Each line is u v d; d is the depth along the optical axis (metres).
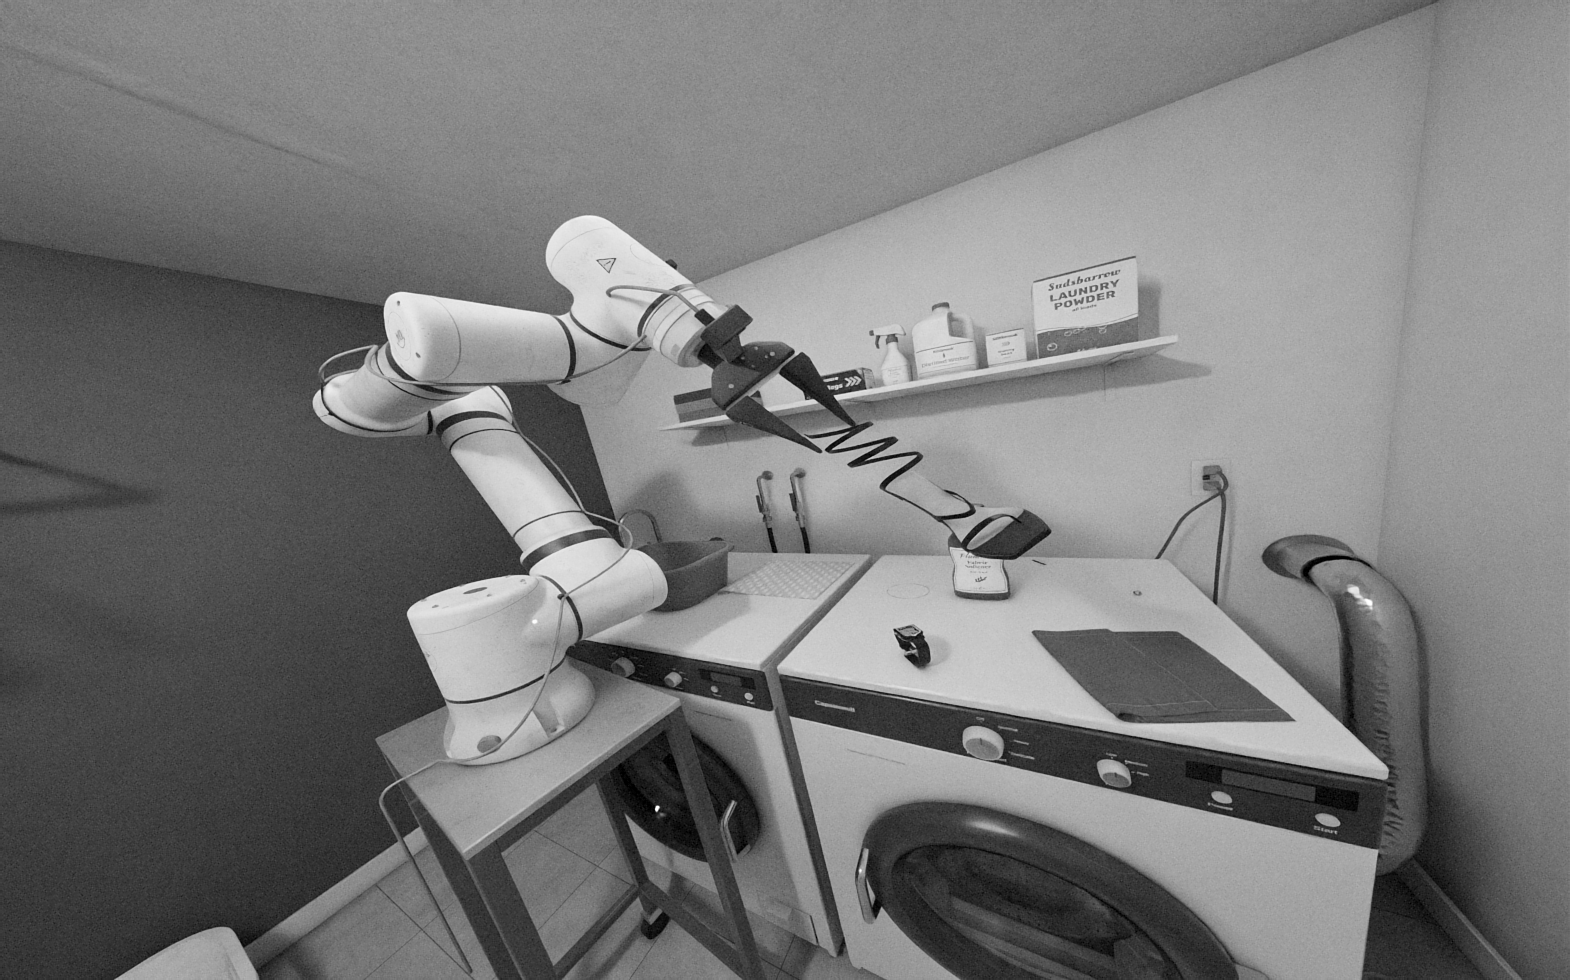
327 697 1.207
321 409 0.715
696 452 1.749
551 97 0.695
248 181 0.792
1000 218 1.078
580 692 0.656
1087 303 0.931
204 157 0.727
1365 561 0.884
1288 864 0.471
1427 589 0.840
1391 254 0.824
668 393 1.724
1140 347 0.844
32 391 0.878
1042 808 0.587
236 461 1.100
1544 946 0.692
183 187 0.787
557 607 0.633
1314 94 0.810
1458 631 0.786
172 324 1.032
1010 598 0.891
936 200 1.128
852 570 1.208
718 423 1.483
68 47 0.537
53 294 0.905
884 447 0.445
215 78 0.598
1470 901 0.809
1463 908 0.825
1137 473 1.106
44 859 0.852
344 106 0.665
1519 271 0.644
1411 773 0.811
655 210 1.045
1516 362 0.658
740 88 0.723
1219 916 0.522
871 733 0.681
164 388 1.015
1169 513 1.100
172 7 0.509
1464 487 0.752
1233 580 1.081
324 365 0.582
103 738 0.915
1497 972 0.757
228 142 0.703
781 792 0.833
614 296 0.439
